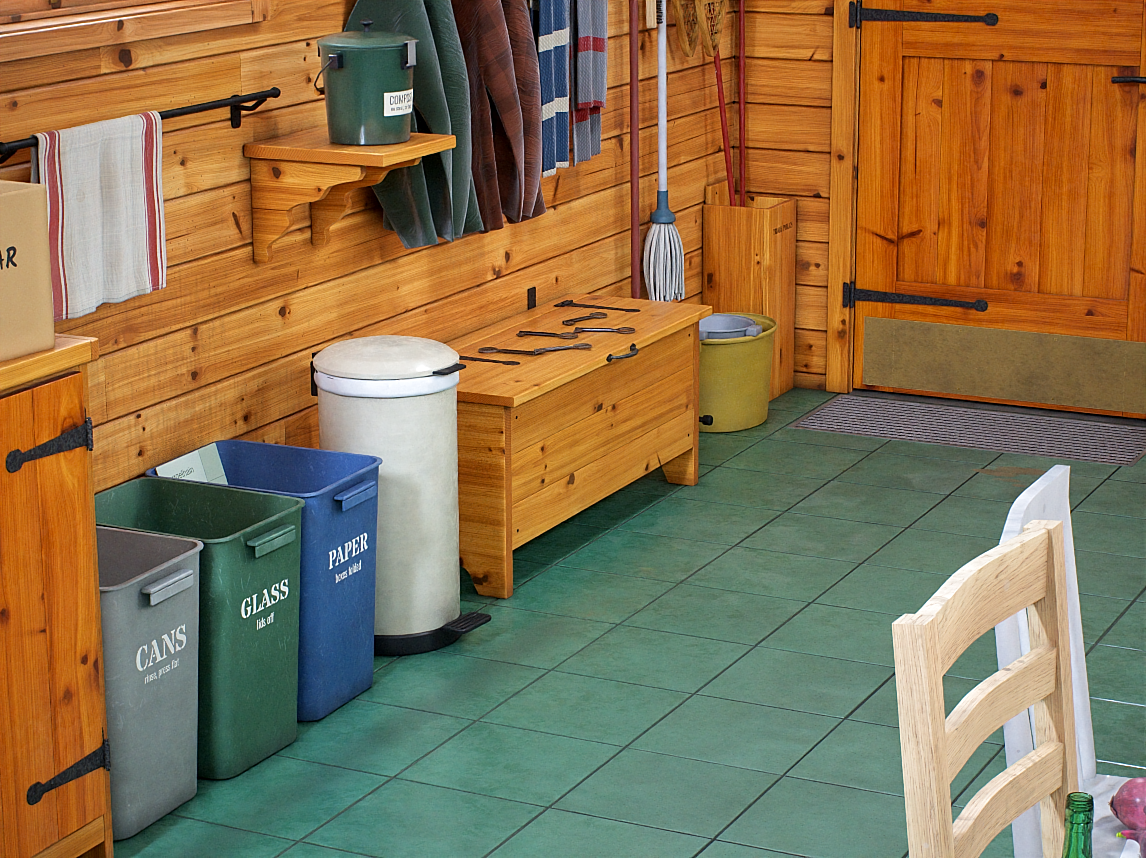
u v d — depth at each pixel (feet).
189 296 16.419
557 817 14.439
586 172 21.438
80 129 14.788
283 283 17.404
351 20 17.722
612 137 21.854
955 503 20.581
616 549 19.411
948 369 23.758
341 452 16.381
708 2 22.474
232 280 16.843
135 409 16.023
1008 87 22.927
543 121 19.891
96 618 13.398
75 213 14.827
